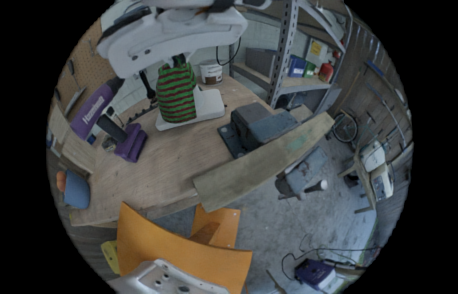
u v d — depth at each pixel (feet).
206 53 1.492
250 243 2.448
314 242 2.042
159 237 0.429
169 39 0.229
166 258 0.345
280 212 2.962
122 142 0.673
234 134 0.924
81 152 0.474
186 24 0.180
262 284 1.342
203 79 1.454
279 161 0.391
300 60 1.406
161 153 0.886
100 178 0.659
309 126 0.498
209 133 1.000
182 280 0.238
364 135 2.851
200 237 1.283
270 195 3.317
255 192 3.402
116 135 0.579
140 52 0.195
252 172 0.371
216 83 1.504
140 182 0.722
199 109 1.053
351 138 3.567
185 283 0.220
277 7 0.488
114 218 0.488
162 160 0.848
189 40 0.290
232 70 2.038
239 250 0.431
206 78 1.408
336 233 1.913
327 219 2.448
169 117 0.733
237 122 0.781
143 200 0.640
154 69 1.247
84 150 0.555
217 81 1.483
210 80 1.432
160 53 0.276
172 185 0.734
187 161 0.847
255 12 0.876
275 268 1.746
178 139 0.968
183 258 0.369
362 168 2.029
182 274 0.274
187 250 0.408
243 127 0.735
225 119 1.097
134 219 0.460
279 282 1.263
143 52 0.206
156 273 0.195
